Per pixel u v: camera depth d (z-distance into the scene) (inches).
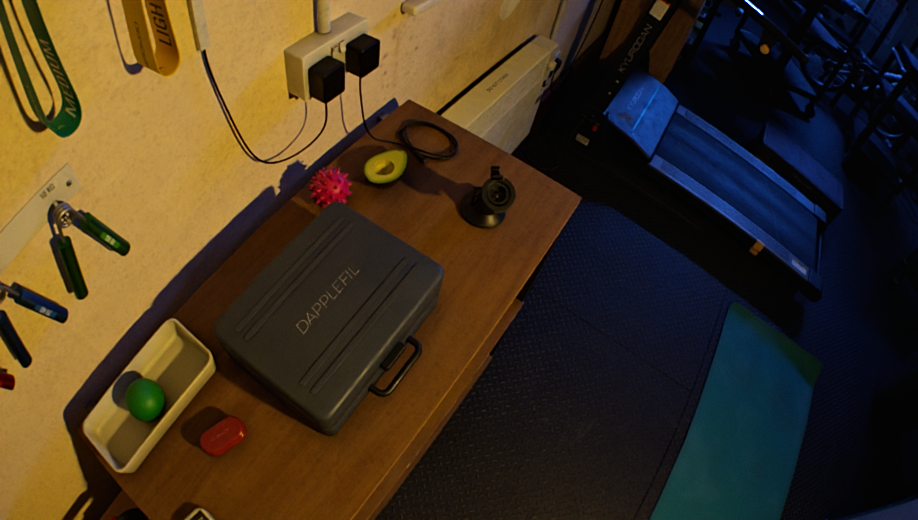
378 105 38.93
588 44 92.78
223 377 26.04
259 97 26.13
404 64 38.31
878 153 103.42
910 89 97.73
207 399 25.23
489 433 60.21
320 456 24.75
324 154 36.34
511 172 36.38
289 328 24.13
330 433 24.68
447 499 55.39
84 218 17.69
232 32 21.07
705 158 84.56
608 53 99.42
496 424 60.90
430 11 36.21
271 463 24.11
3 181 13.32
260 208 32.92
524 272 32.14
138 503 21.36
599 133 79.38
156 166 21.89
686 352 69.40
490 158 36.81
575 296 71.76
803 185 87.51
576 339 68.28
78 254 19.56
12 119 12.39
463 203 33.80
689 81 108.16
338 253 26.65
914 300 85.63
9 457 18.69
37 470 21.58
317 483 23.99
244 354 23.09
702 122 90.31
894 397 62.11
